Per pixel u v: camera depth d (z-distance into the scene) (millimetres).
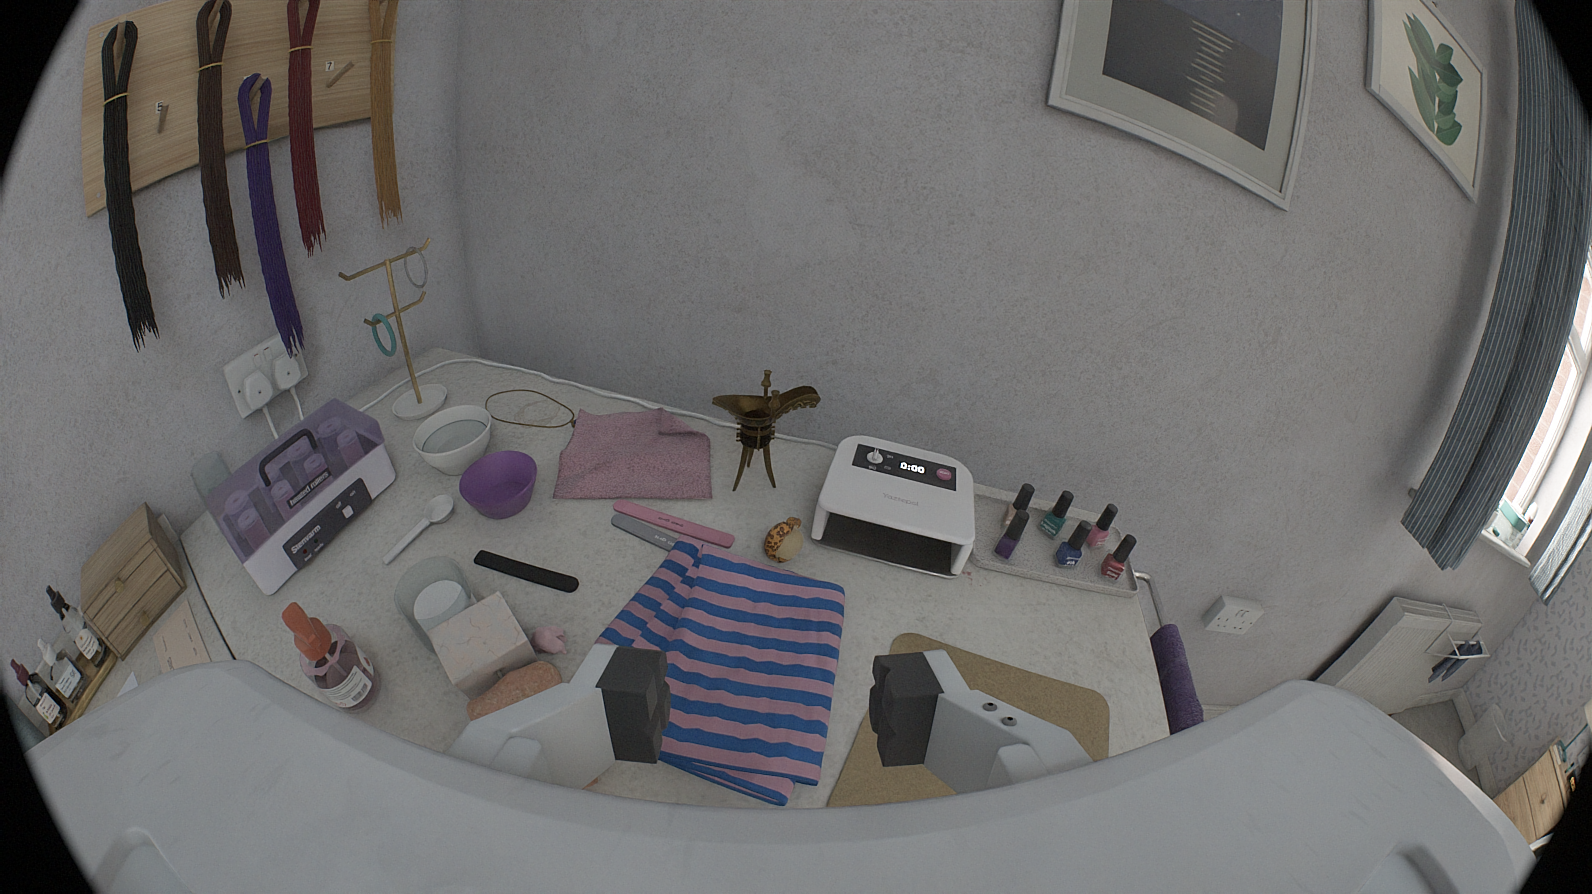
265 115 255
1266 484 616
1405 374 401
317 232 419
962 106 503
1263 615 753
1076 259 562
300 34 238
